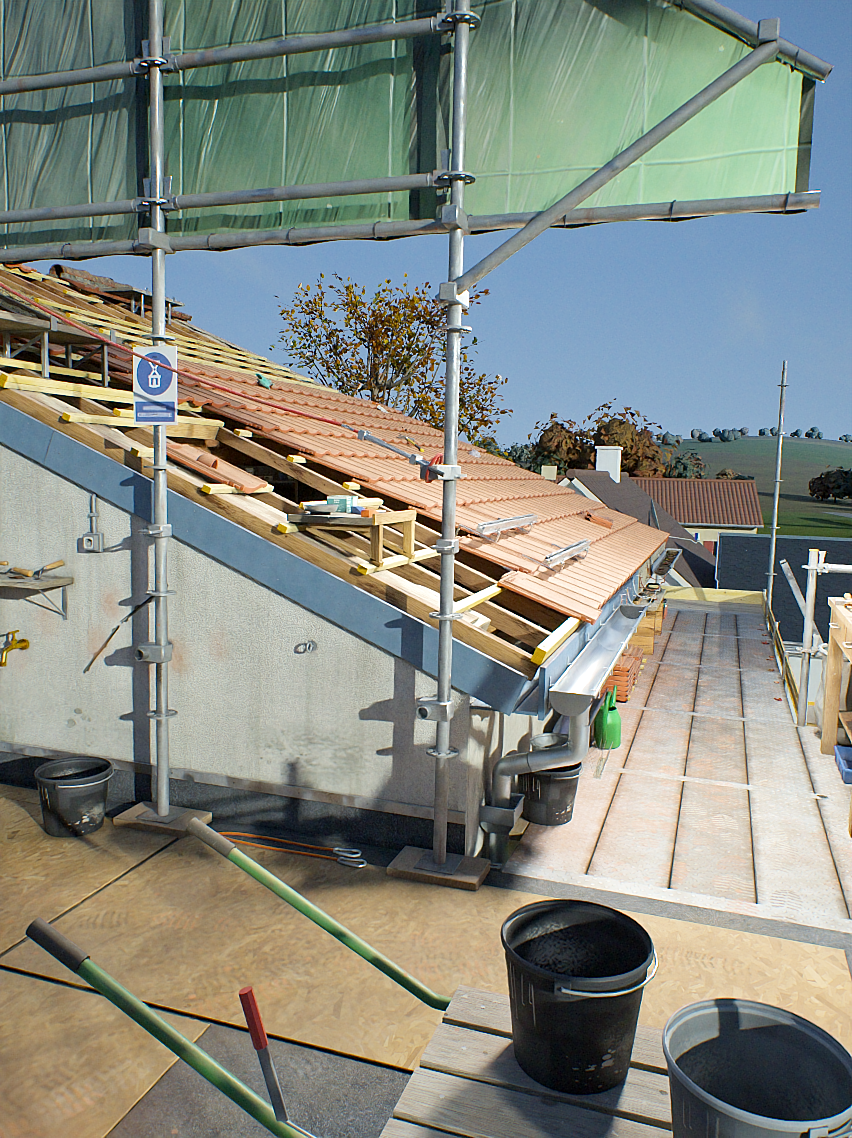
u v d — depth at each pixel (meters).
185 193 3.397
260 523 3.490
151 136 3.270
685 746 4.792
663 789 4.125
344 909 2.907
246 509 3.531
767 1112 1.444
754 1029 1.455
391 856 3.338
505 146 2.995
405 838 3.375
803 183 2.687
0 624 3.925
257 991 2.441
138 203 3.315
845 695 4.789
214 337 10.603
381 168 3.140
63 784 3.356
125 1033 2.248
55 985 2.446
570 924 1.790
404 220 3.123
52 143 3.608
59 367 4.603
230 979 2.495
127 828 3.509
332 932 1.954
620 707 5.563
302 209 3.243
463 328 2.940
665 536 8.940
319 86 3.195
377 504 4.726
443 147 3.048
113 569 3.698
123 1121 1.960
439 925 2.820
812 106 2.659
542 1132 1.483
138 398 3.390
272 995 2.426
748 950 2.719
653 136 2.658
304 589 3.390
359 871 3.186
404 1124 1.494
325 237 3.147
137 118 3.418
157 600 3.459
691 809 3.885
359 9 3.122
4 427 3.783
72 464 3.686
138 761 3.752
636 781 4.223
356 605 3.326
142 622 3.677
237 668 3.549
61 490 3.746
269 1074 1.413
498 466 9.031
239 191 3.178
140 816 3.541
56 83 3.389
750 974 2.588
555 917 1.788
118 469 3.614
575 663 3.705
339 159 3.184
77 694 3.823
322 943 2.696
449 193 3.054
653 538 8.274
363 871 3.187
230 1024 2.300
